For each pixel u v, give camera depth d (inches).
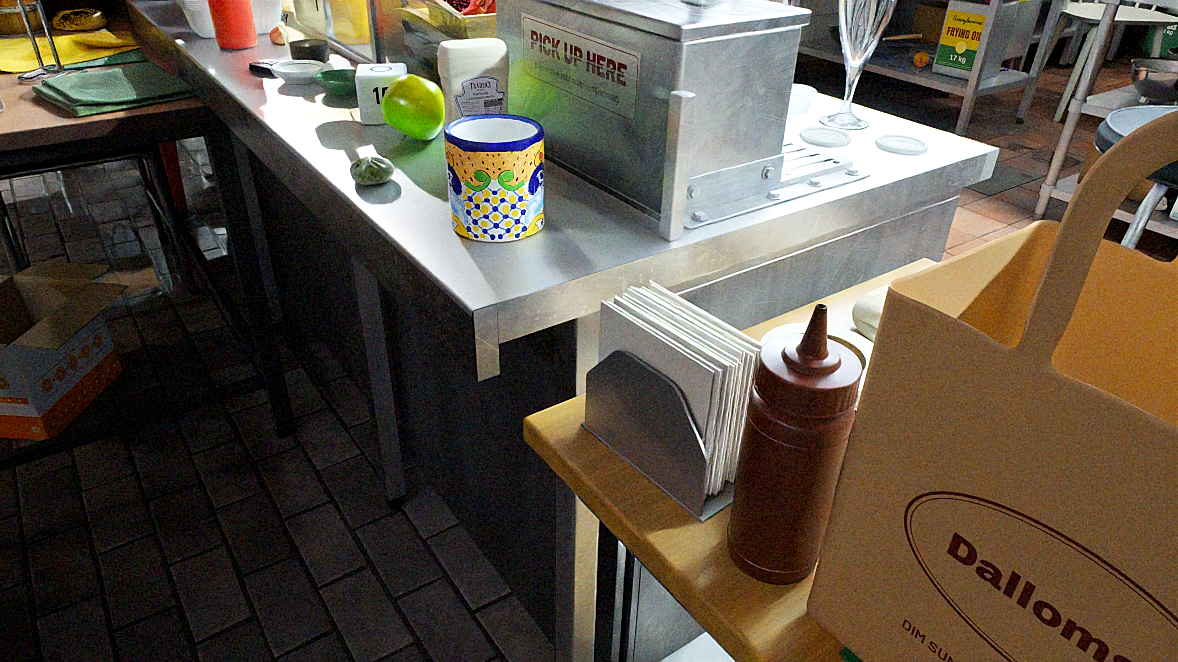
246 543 60.12
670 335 21.66
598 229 30.28
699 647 38.77
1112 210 11.22
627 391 23.01
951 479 14.86
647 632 42.16
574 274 27.10
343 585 57.06
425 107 36.61
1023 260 18.08
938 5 172.49
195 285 91.47
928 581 16.06
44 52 61.71
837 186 34.76
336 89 44.27
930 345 14.39
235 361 80.69
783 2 33.99
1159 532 11.98
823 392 17.03
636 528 21.97
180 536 60.58
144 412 62.85
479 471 50.31
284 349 82.79
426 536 61.27
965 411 14.18
